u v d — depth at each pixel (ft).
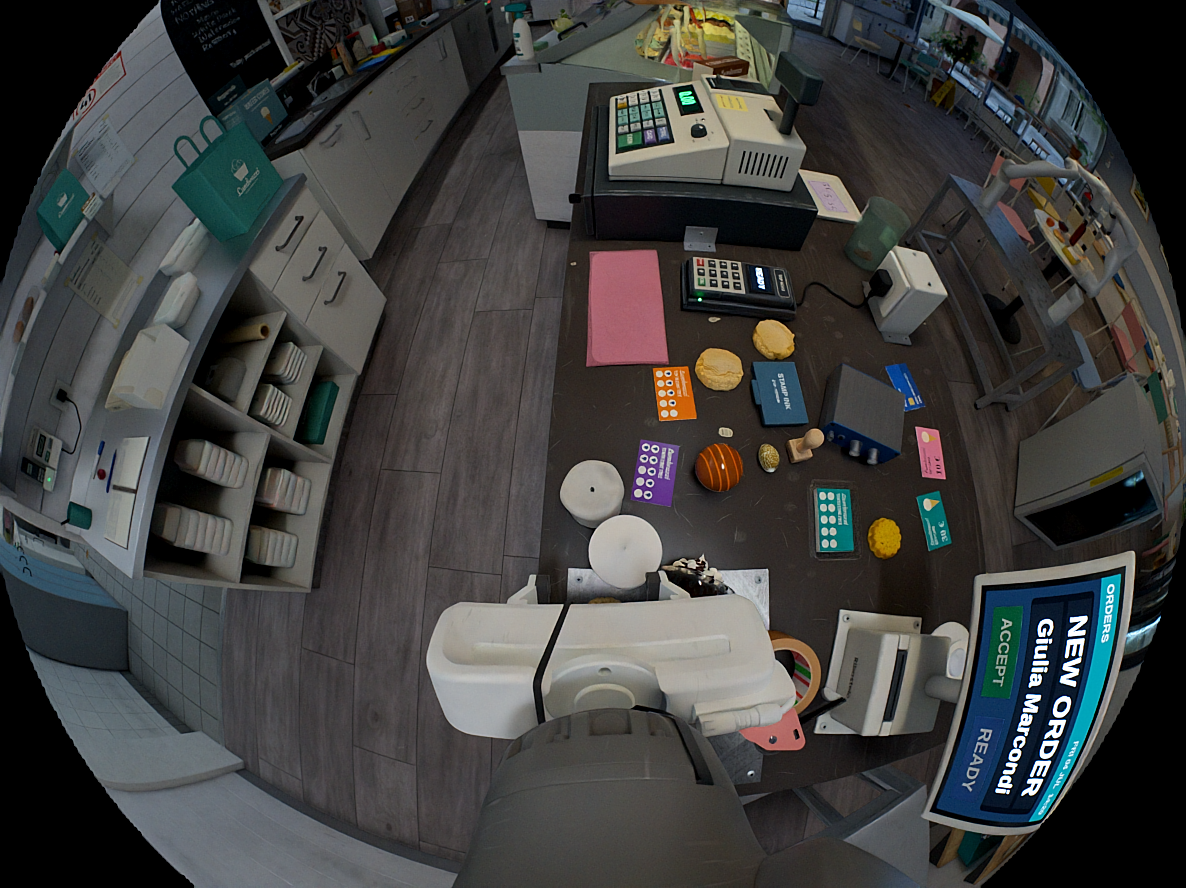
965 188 4.172
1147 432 1.422
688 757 0.333
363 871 2.189
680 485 1.634
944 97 9.919
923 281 1.504
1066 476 2.939
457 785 3.375
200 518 2.695
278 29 3.333
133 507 1.837
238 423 3.290
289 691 3.807
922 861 0.726
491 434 5.081
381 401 5.416
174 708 3.450
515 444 5.004
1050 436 3.524
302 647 4.066
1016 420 4.498
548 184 5.567
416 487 4.867
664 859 0.199
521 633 0.658
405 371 5.583
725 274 1.869
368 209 5.800
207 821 1.573
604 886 0.173
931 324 5.329
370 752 3.521
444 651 0.577
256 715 3.615
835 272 2.048
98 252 1.817
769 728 1.055
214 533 2.854
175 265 2.638
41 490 1.263
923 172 7.341
